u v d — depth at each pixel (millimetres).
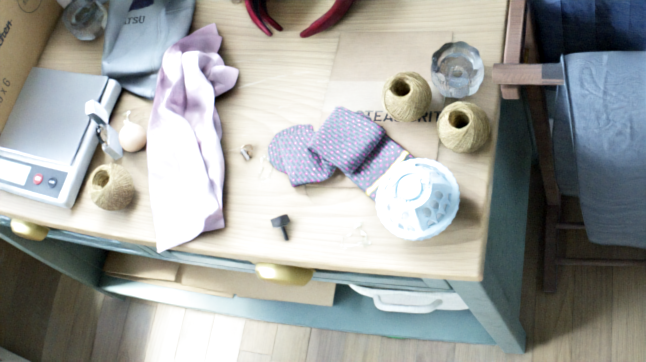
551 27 1090
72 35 1033
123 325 1433
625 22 1061
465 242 792
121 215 836
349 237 804
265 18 982
